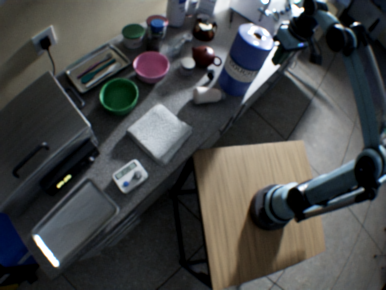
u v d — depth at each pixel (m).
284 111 1.991
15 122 0.506
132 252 1.287
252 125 1.856
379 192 1.803
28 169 0.462
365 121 0.335
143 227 1.375
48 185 0.511
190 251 1.352
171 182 1.251
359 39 0.320
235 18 1.073
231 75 0.747
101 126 0.693
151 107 0.752
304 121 1.988
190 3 0.929
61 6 0.563
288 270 1.356
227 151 0.796
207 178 0.741
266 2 0.882
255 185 0.757
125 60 0.809
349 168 0.361
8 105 0.522
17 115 0.515
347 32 0.311
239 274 0.611
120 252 1.272
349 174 0.358
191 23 0.986
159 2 0.935
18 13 0.439
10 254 0.665
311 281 1.318
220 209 0.702
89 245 0.530
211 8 0.988
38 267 1.058
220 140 1.745
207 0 0.954
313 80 2.294
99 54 0.819
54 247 0.500
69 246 0.514
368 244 1.505
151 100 0.764
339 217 1.606
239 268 0.620
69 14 0.617
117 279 1.181
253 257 0.642
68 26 0.655
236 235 0.670
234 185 0.745
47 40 0.589
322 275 1.345
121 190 0.600
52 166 0.515
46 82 0.578
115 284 1.161
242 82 0.752
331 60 2.608
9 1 0.379
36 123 0.519
